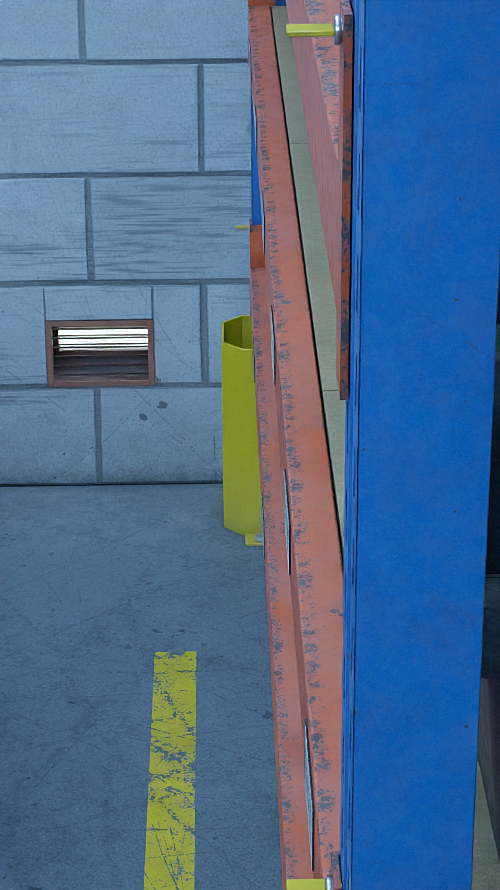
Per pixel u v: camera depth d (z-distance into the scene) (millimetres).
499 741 1262
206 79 3942
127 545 4041
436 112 918
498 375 1534
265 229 2595
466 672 1038
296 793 2280
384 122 919
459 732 1053
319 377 2106
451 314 958
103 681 3567
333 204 1071
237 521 4076
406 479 993
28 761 3338
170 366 4188
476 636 1030
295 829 2218
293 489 1841
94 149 3995
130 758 3344
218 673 3589
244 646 3674
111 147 3994
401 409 977
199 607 3808
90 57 3920
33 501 4226
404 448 986
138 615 3782
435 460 989
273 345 2227
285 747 2366
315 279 2351
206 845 3122
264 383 3367
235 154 4005
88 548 4031
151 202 4043
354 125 978
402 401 976
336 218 1045
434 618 1025
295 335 2190
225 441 4027
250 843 3126
